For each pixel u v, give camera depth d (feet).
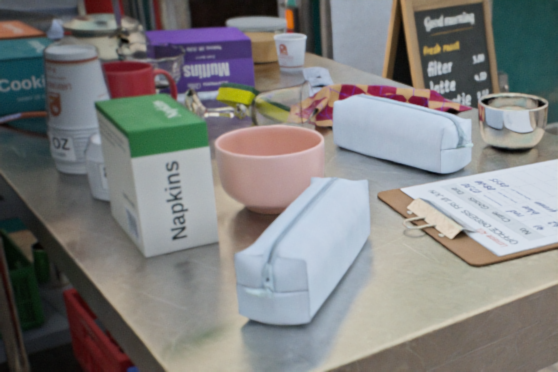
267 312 2.245
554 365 7.253
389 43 9.588
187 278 2.532
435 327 2.285
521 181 3.345
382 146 3.570
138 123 2.571
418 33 9.457
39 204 3.073
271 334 2.231
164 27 5.406
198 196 2.687
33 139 3.807
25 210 3.109
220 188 3.259
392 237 2.842
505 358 2.968
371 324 2.288
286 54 5.160
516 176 3.400
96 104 2.784
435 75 9.718
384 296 2.442
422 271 2.600
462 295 2.455
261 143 3.199
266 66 5.334
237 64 4.644
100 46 4.689
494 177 3.385
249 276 2.207
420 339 2.257
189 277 2.539
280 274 2.188
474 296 2.450
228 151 3.102
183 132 2.585
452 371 2.813
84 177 3.350
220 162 2.926
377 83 4.950
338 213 2.509
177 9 5.390
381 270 2.602
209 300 2.404
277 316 2.248
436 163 3.399
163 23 5.396
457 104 4.504
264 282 2.177
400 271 2.598
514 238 2.814
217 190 3.238
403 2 9.247
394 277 2.558
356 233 2.643
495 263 2.662
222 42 4.565
